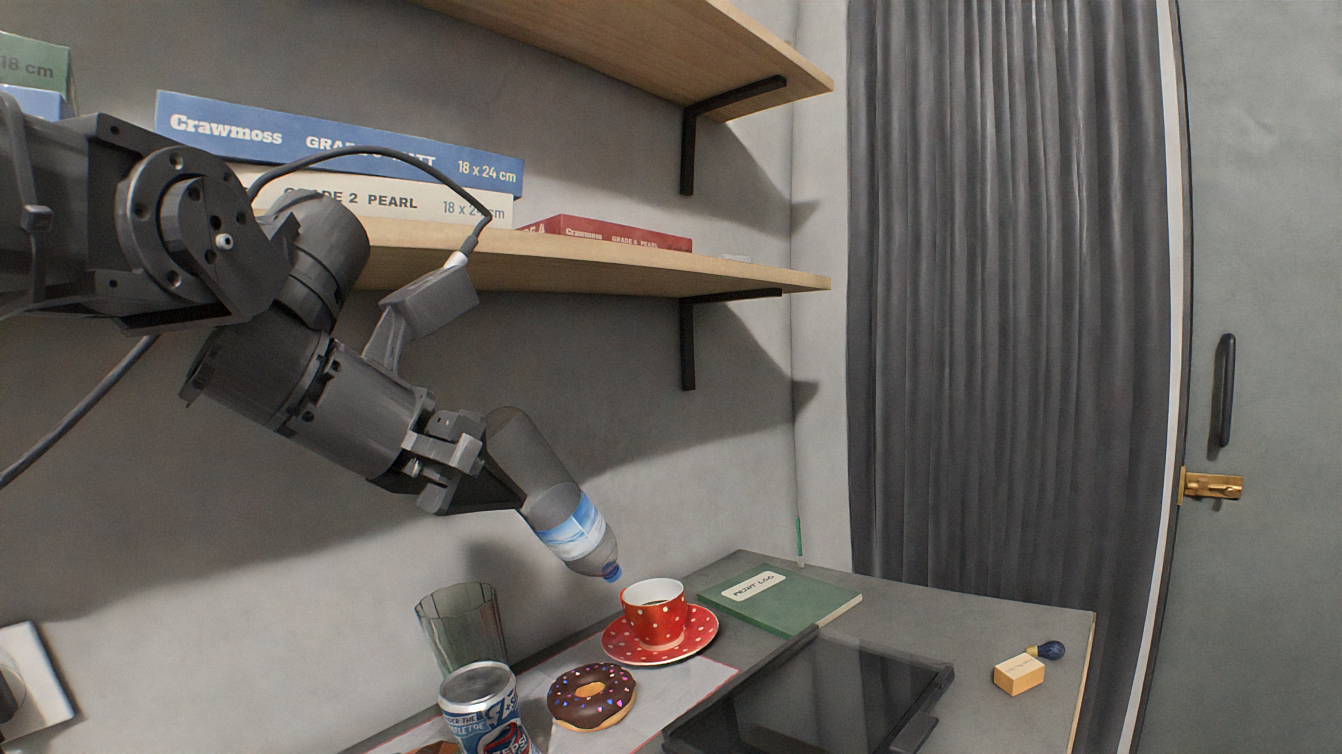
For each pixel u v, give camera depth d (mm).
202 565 224
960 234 834
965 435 881
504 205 327
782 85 665
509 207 332
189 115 121
